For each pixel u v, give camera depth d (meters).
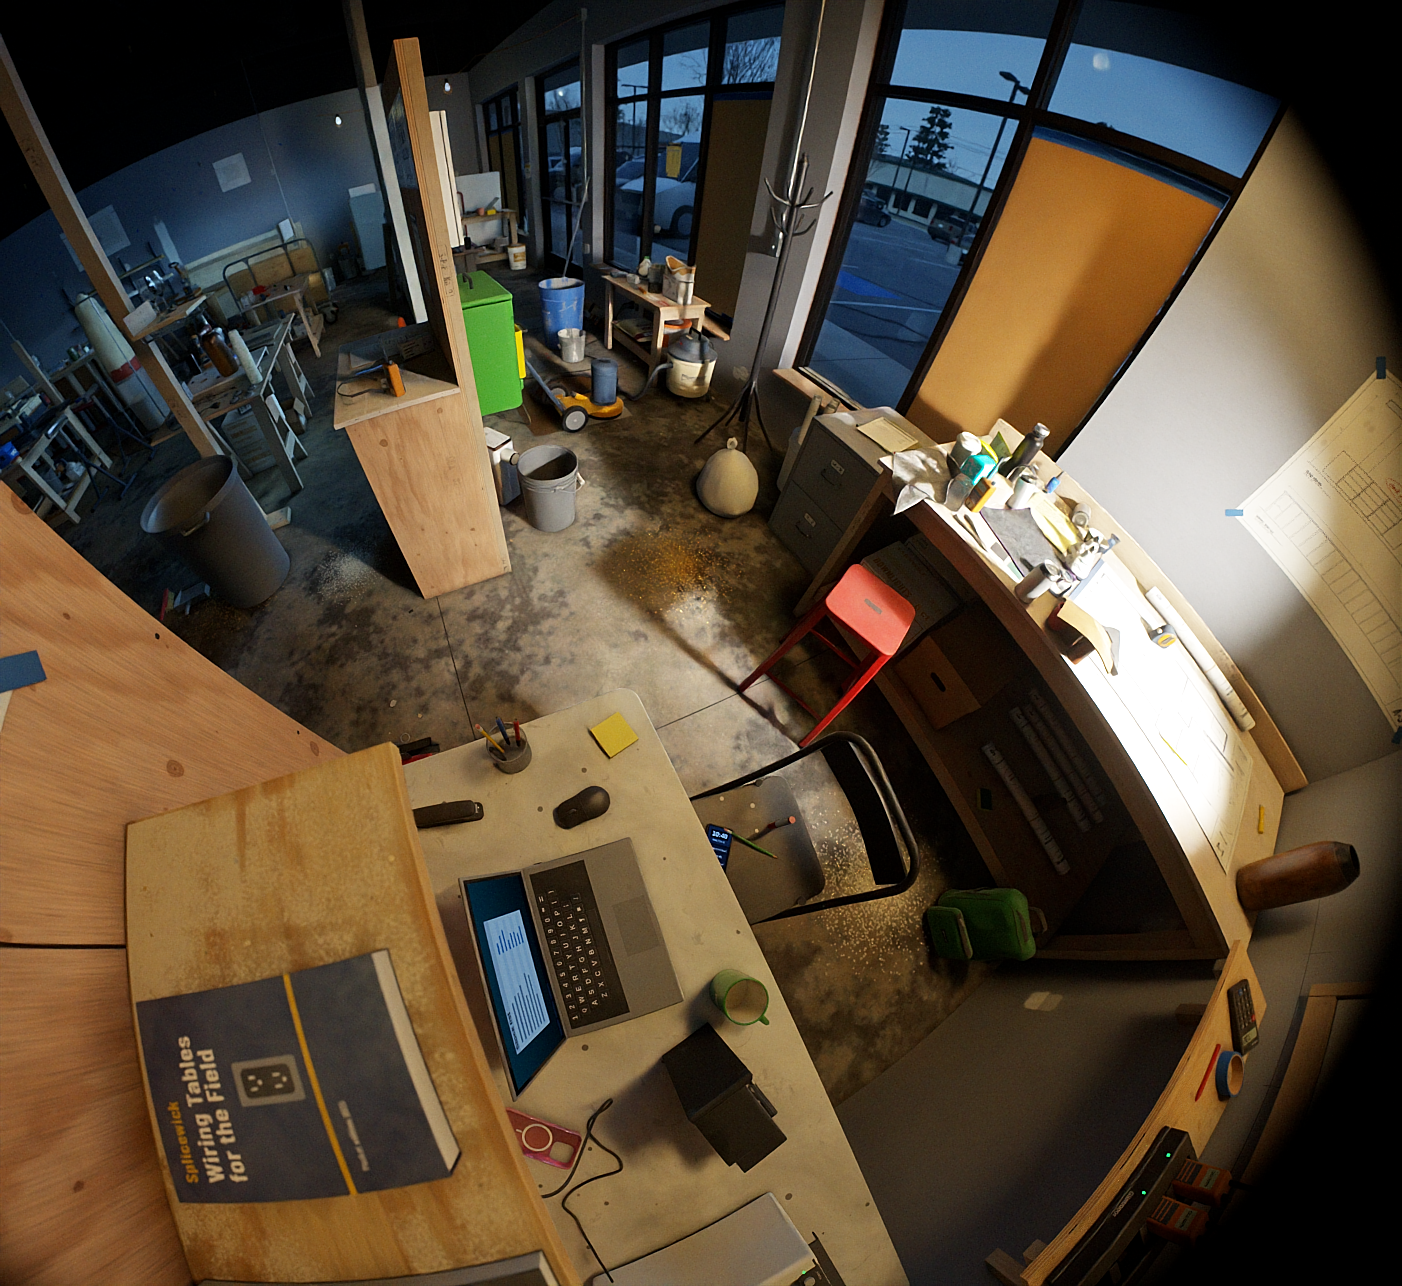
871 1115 0.729
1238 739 0.510
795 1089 0.496
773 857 0.980
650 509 2.334
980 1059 0.671
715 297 2.839
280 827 0.248
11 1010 0.095
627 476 2.499
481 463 1.554
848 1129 0.723
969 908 0.992
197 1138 0.116
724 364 2.880
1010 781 1.140
